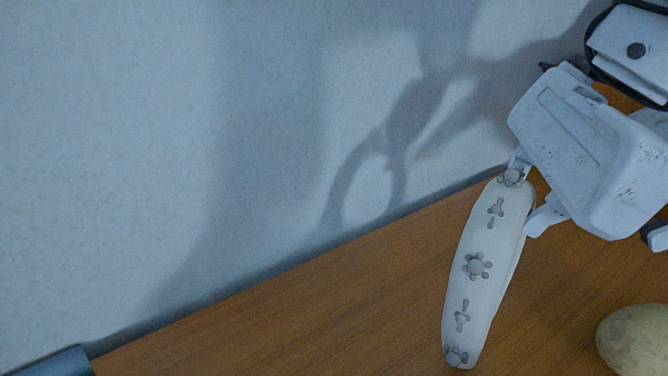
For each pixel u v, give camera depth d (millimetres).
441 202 685
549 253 578
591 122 354
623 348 386
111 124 369
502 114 780
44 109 334
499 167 848
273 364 407
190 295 488
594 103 368
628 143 300
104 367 397
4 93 315
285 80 463
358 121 555
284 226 541
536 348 436
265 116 464
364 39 512
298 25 449
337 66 501
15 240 355
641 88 336
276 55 445
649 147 298
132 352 413
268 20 425
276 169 500
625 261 569
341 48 495
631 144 298
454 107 678
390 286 508
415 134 640
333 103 518
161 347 419
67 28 325
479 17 635
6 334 378
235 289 527
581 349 437
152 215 423
